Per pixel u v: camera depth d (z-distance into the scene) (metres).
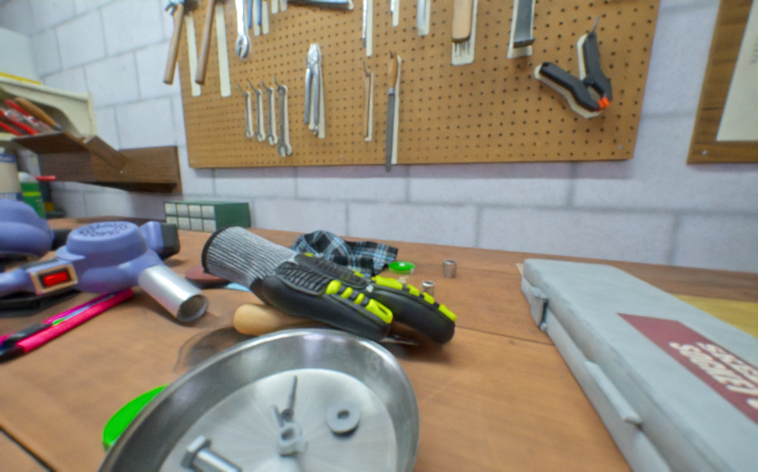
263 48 0.828
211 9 0.832
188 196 1.098
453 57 0.638
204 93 0.946
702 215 0.539
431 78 0.686
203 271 0.436
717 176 0.523
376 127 0.735
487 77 0.619
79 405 0.185
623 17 0.519
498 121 0.624
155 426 0.137
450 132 0.667
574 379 0.218
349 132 0.766
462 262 0.559
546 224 0.642
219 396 0.175
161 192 1.131
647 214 0.570
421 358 0.242
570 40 0.554
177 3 0.886
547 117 0.588
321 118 0.792
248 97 0.877
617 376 0.163
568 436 0.167
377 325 0.196
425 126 0.687
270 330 0.231
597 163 0.588
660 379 0.145
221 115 0.933
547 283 0.296
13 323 0.292
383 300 0.229
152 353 0.243
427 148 0.699
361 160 0.766
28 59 1.340
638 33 0.515
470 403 0.192
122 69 1.127
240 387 0.186
